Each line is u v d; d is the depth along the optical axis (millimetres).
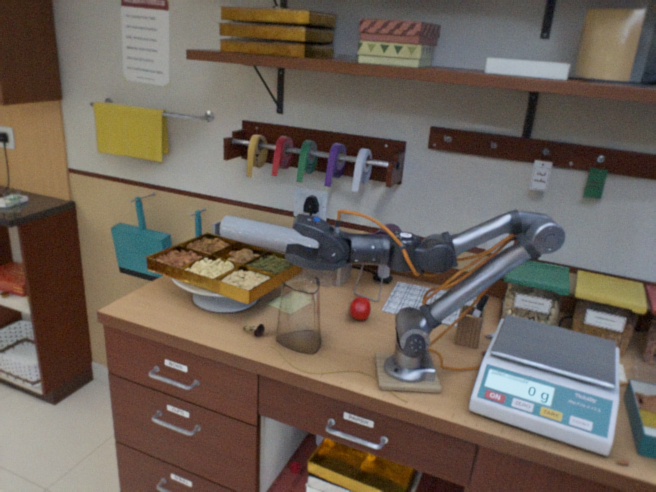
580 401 1088
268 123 1835
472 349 1396
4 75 1926
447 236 1147
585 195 1483
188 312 1485
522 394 1118
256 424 1371
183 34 1875
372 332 1446
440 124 1621
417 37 1361
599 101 1436
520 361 1162
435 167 1666
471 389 1233
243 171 1948
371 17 1605
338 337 1411
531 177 1563
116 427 1607
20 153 2363
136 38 1955
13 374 2435
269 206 1949
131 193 2192
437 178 1674
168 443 1533
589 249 1560
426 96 1612
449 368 1277
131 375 1506
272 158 1868
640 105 1401
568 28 1413
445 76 1315
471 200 1653
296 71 1751
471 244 1136
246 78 1830
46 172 2334
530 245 1118
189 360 1396
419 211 1730
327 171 1665
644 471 1019
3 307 2616
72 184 2311
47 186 2358
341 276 1693
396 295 1656
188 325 1420
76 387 2555
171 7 1861
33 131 2290
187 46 1883
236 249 1665
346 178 1796
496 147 1560
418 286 1726
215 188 2019
